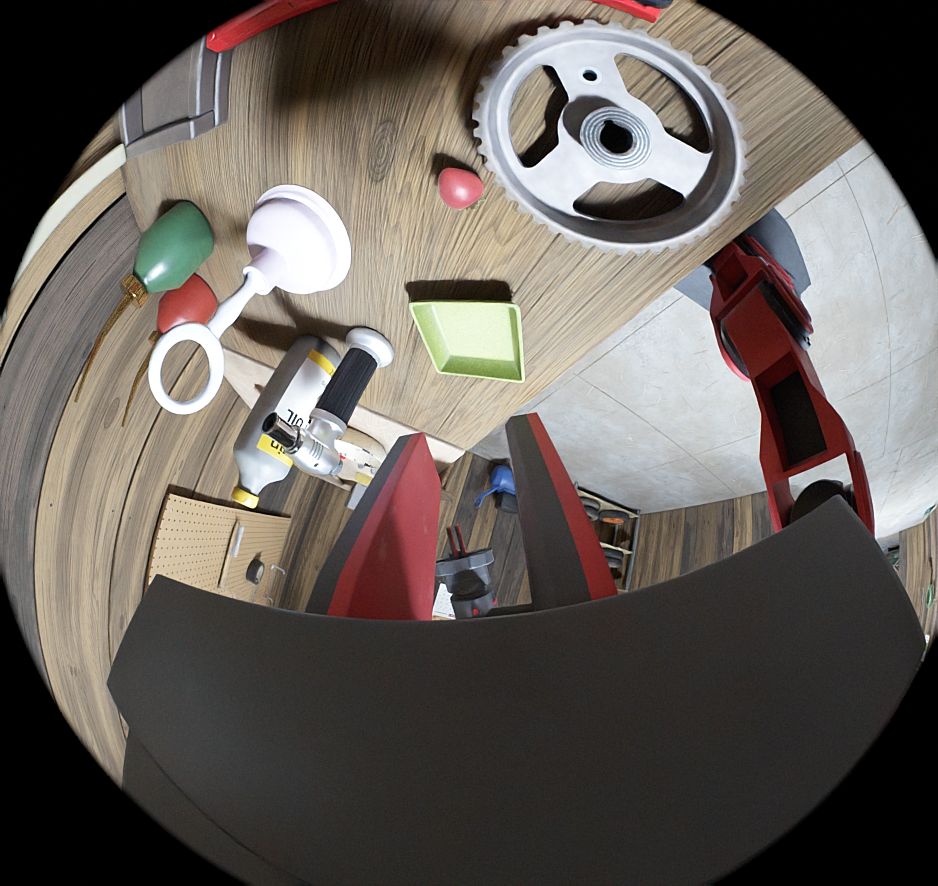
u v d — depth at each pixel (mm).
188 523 466
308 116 68
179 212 96
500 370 253
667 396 1360
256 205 127
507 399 317
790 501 267
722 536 2086
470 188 106
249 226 129
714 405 1256
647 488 2529
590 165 82
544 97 60
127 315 162
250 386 519
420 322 215
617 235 107
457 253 166
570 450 2301
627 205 103
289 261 156
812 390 192
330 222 146
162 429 337
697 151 51
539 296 183
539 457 53
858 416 622
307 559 2111
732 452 1538
